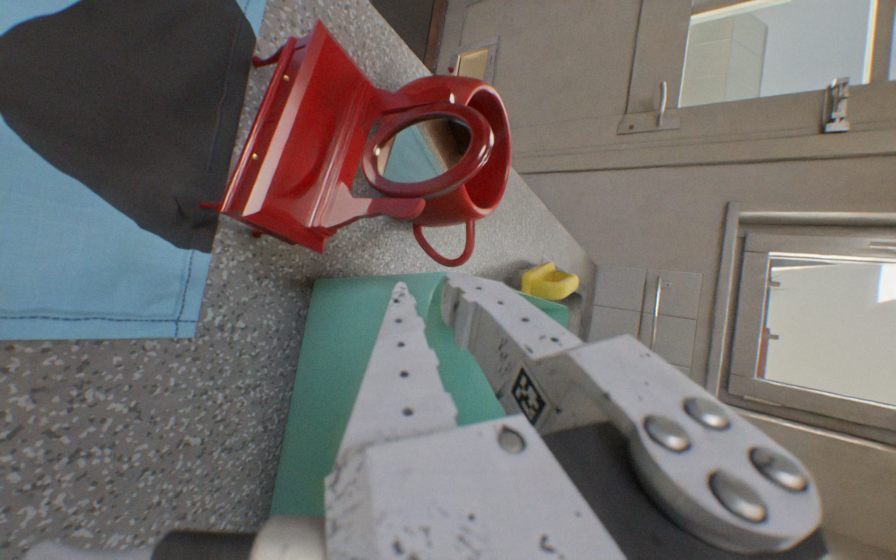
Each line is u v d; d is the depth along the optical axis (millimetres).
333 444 198
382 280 197
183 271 176
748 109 1098
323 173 170
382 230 296
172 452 182
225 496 208
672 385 62
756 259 1111
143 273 163
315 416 214
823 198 976
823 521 892
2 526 136
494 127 308
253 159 157
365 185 274
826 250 1030
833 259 1044
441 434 54
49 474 145
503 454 52
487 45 1668
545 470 50
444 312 118
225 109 184
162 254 168
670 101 1219
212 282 189
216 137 182
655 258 1173
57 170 137
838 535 864
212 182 182
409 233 327
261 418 222
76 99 139
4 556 137
